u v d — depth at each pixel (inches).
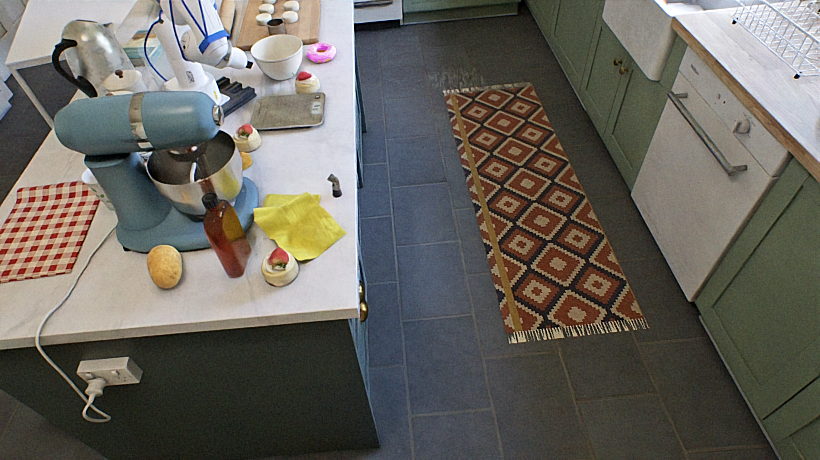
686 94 70.91
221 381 51.43
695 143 70.13
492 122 114.88
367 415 60.11
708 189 68.17
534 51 134.87
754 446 65.32
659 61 76.57
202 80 58.05
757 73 59.79
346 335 46.16
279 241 46.19
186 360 47.83
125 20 82.02
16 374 47.78
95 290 44.60
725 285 67.19
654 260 86.13
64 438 72.38
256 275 44.49
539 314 80.44
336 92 63.25
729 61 61.92
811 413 55.10
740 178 61.72
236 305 42.47
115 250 47.69
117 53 62.14
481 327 79.80
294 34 72.74
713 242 68.14
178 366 48.60
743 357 65.46
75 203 52.26
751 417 67.73
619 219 92.90
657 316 78.87
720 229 66.41
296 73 67.03
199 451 65.60
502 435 68.37
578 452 66.21
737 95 59.38
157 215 47.45
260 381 51.93
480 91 123.68
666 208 79.23
